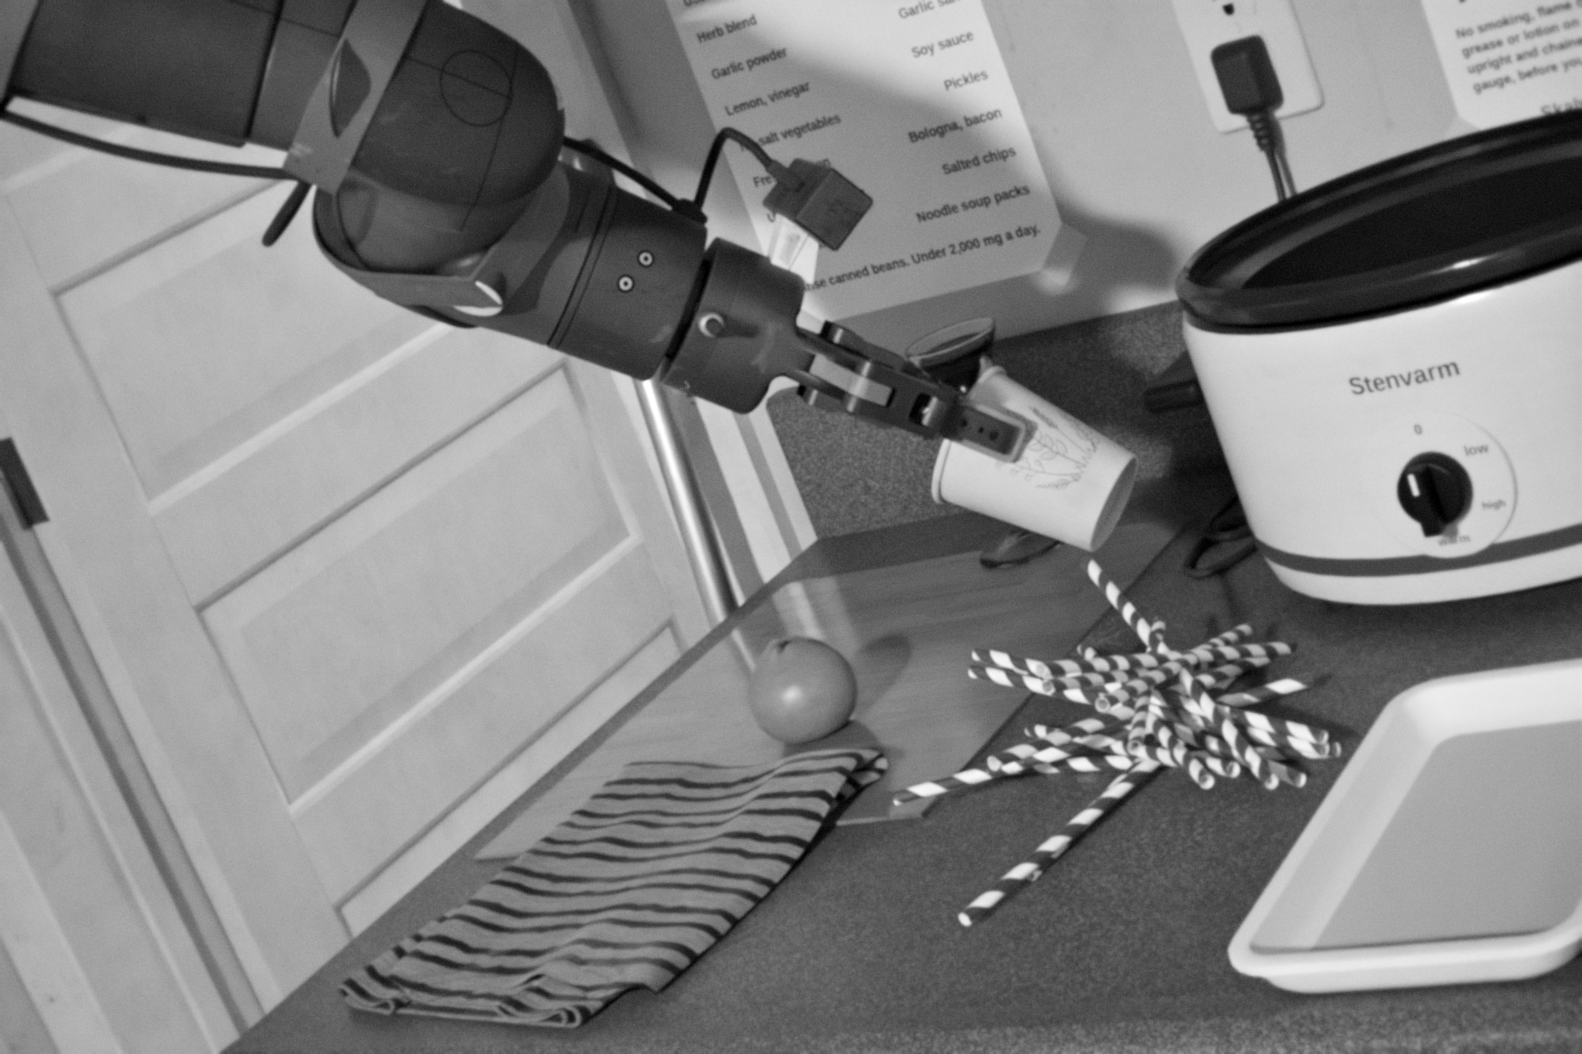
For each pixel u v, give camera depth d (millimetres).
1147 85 1498
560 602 3001
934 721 1332
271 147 1072
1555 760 1022
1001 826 1182
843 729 1371
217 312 2647
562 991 1183
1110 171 1534
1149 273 1549
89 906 2449
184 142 2642
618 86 1691
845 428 1686
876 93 1593
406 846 2744
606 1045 1120
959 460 1284
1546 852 955
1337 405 1178
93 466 2484
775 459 1754
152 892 2497
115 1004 2455
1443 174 1335
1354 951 905
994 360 1606
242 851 2559
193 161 1069
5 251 2437
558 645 2985
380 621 2766
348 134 1058
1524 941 866
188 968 2517
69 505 2454
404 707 2782
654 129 1691
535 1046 1146
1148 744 1206
